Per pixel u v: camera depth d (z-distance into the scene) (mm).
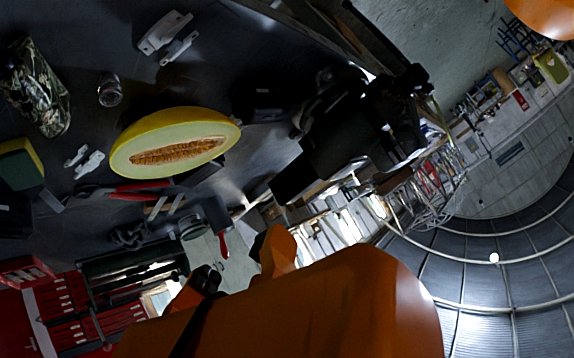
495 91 7529
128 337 123
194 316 84
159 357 79
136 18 224
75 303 1619
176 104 392
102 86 251
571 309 2212
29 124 232
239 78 420
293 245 125
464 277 5119
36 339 1604
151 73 308
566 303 2436
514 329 2790
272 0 960
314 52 452
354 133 567
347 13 1526
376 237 7507
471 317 3717
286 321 54
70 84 237
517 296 3683
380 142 518
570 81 5704
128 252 877
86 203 472
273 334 53
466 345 3043
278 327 54
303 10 891
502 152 8433
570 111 5995
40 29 155
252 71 420
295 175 713
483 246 6700
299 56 443
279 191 757
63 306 1520
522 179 7889
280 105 433
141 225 718
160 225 851
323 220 5995
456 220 9571
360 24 1694
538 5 88
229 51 352
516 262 4946
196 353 66
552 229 4988
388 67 2567
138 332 117
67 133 294
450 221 9442
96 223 574
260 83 438
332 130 602
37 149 272
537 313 2845
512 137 7983
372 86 531
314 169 671
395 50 522
